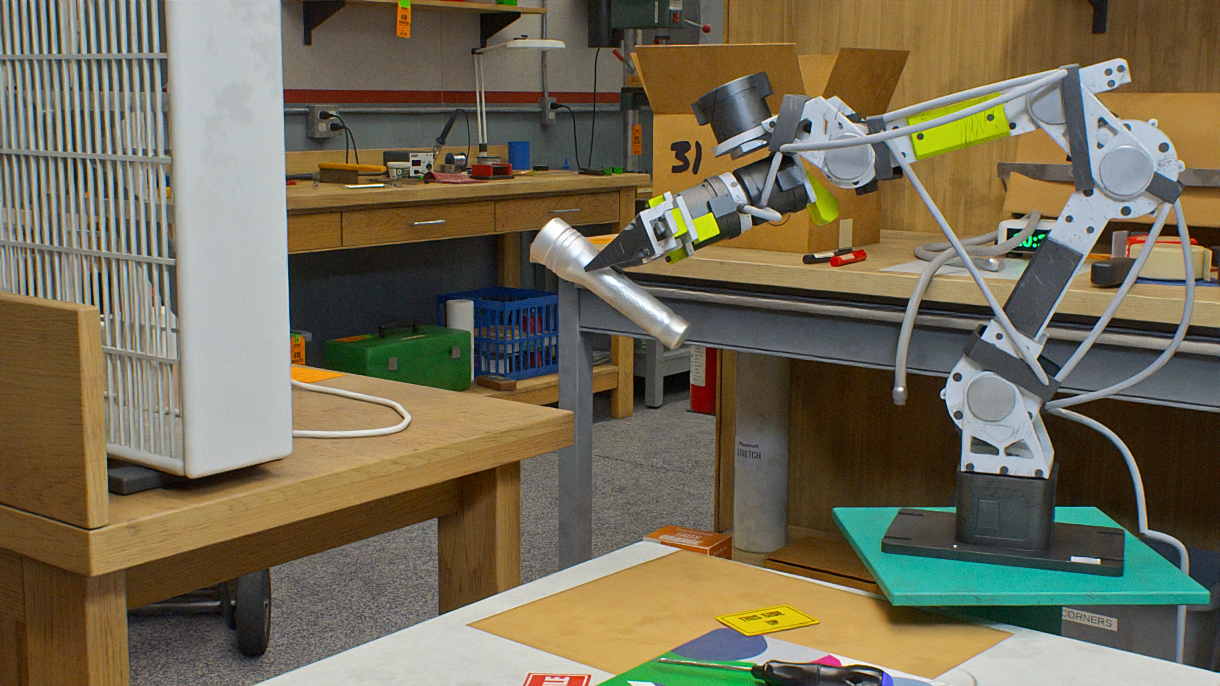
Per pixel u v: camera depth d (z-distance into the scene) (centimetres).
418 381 499.7
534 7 601.8
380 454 142.1
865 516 152.9
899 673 121.3
